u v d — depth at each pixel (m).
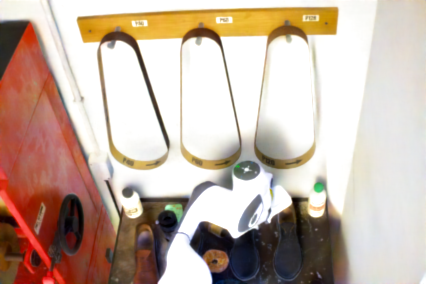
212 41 1.423
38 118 1.409
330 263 1.721
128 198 1.838
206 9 1.341
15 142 1.268
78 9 1.361
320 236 1.794
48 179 1.471
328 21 1.325
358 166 1.636
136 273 1.698
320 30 1.349
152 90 1.486
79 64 1.508
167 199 1.954
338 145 1.712
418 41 0.947
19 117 1.292
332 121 1.629
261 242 1.800
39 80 1.415
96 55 1.480
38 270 1.799
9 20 1.395
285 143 1.719
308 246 1.773
